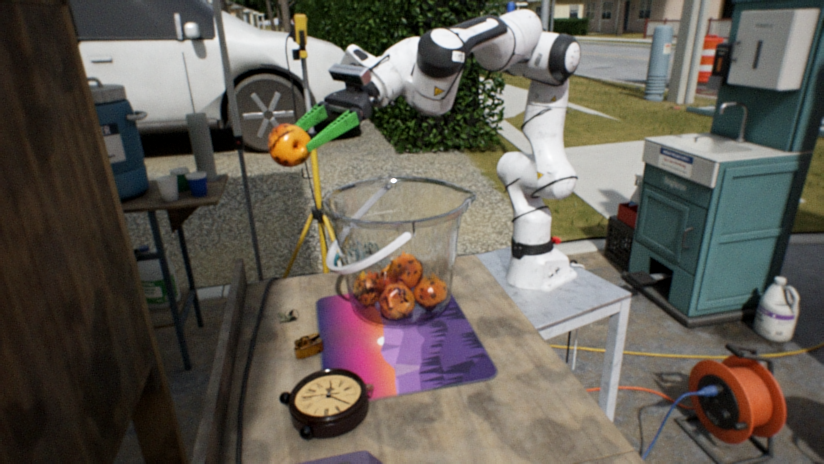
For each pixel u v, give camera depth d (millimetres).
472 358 1007
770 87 2323
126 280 1107
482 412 872
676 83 8177
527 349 1034
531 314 1429
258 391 935
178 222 2341
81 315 882
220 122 4849
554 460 775
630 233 3142
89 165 986
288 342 1076
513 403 891
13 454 658
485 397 906
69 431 801
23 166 756
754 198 2447
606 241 3407
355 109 979
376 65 1034
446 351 1030
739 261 2573
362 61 1036
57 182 852
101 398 923
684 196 2568
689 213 2549
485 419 857
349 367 990
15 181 731
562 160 1406
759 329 2559
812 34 2233
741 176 2371
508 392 917
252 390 938
